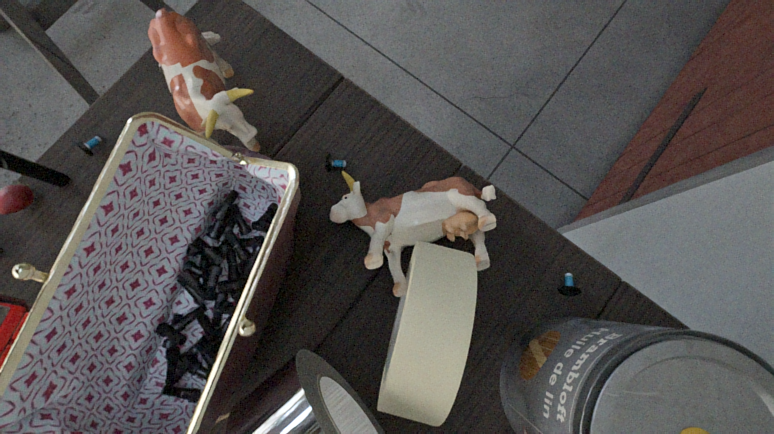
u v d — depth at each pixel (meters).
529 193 1.243
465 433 0.301
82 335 0.246
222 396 0.228
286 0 1.390
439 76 1.326
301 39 1.359
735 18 1.171
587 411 0.187
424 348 0.206
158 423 0.288
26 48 1.362
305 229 0.333
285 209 0.225
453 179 0.308
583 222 1.007
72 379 0.240
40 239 0.334
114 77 1.337
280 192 0.275
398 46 1.350
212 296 0.301
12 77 1.341
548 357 0.243
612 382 0.184
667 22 1.358
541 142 1.276
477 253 0.278
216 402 0.223
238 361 0.234
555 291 0.321
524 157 1.267
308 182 0.342
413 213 0.286
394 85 1.321
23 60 1.353
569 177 1.252
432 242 0.330
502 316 0.318
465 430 0.301
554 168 1.258
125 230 0.252
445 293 0.216
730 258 0.437
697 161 0.757
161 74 0.363
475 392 0.307
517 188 1.246
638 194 0.901
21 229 0.336
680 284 0.483
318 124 0.352
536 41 1.348
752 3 1.126
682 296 0.464
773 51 0.794
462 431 0.301
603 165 1.259
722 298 0.407
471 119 1.294
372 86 1.321
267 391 0.224
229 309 0.302
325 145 0.348
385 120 0.352
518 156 1.267
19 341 0.200
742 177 0.522
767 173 0.482
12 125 1.306
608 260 0.706
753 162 0.538
